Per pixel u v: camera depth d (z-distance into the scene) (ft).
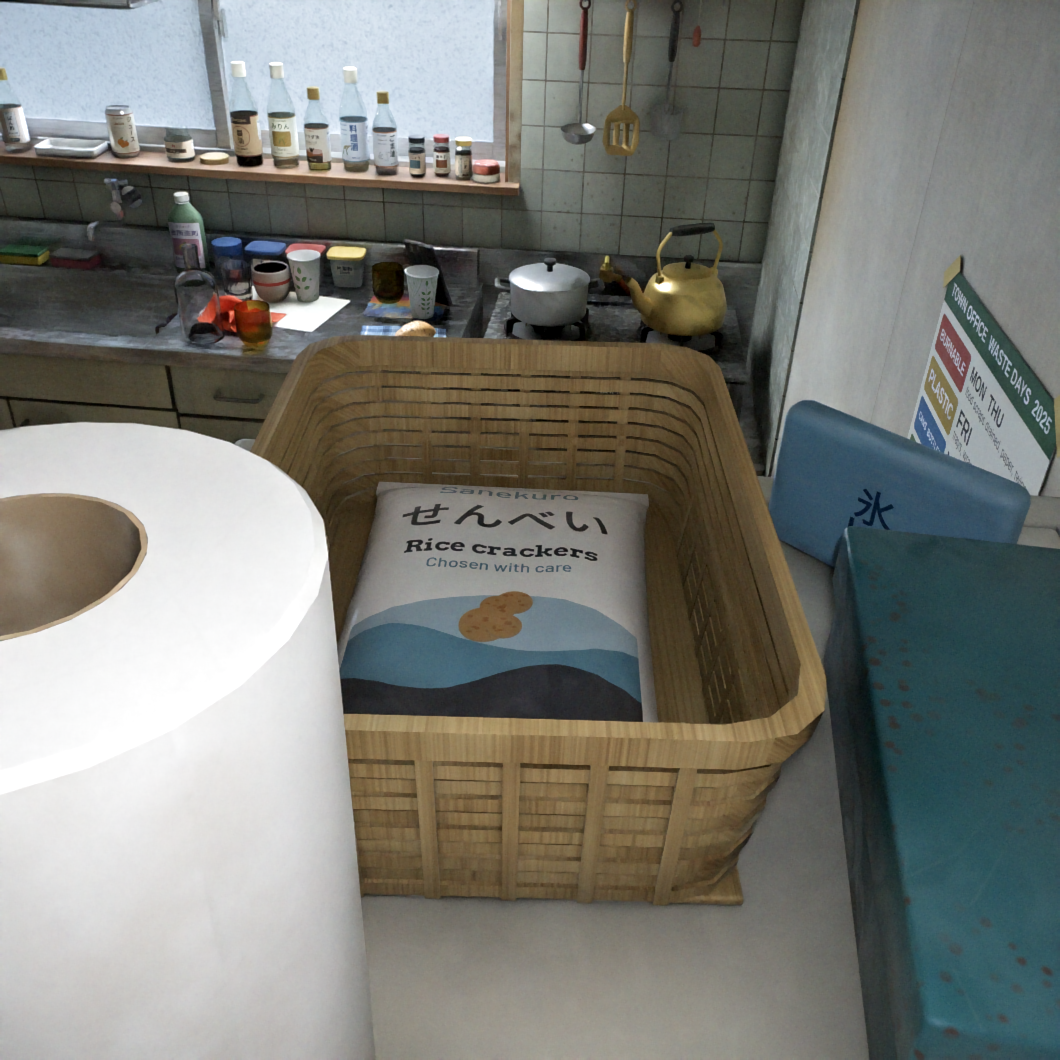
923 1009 0.894
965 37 3.776
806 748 1.480
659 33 7.644
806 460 1.791
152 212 8.784
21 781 0.427
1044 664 1.272
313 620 0.538
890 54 4.857
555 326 7.818
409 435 1.935
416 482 1.978
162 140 8.781
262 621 0.509
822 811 1.384
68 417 7.913
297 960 0.610
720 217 8.320
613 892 1.233
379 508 1.756
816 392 5.905
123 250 8.907
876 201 4.874
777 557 1.305
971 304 3.440
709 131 7.975
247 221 8.739
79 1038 0.516
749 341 8.838
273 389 7.600
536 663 1.383
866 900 1.184
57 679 0.471
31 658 0.483
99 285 8.850
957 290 3.592
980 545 1.488
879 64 5.057
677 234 7.367
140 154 8.728
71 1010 0.504
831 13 6.328
